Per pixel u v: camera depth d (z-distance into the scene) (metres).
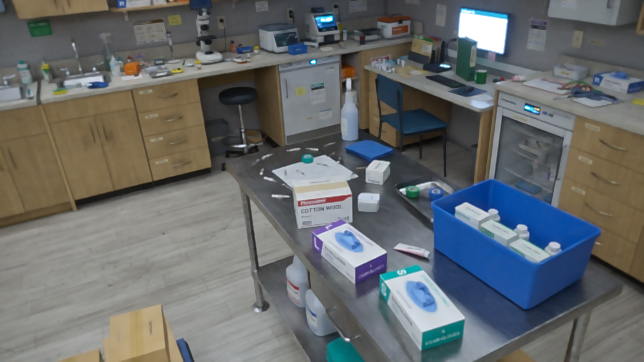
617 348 2.306
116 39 3.985
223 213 3.616
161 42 4.156
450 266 1.500
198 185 4.048
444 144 3.803
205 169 4.221
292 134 4.408
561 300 1.342
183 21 4.172
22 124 3.362
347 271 1.461
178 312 2.678
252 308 2.674
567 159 2.807
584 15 2.842
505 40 3.629
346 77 4.500
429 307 1.247
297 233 1.707
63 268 3.097
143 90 3.647
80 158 3.628
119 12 3.919
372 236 1.667
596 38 3.096
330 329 2.114
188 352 2.215
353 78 4.490
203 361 2.359
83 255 3.216
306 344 2.083
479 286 1.410
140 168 3.869
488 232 1.440
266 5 4.450
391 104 3.637
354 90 4.617
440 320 1.208
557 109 2.797
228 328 2.550
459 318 1.211
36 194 3.583
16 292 2.903
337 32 4.477
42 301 2.818
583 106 2.674
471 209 1.541
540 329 1.267
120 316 1.951
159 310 1.971
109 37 3.873
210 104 4.572
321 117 4.480
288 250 3.152
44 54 3.791
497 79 3.727
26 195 3.553
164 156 3.923
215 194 3.891
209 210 3.666
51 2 3.406
